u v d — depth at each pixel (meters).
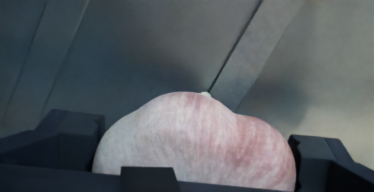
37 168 0.085
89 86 0.162
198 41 0.154
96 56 0.157
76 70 0.160
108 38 0.155
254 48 0.152
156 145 0.106
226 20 0.150
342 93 0.160
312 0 0.147
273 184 0.110
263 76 0.158
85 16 0.152
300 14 0.149
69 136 0.118
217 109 0.114
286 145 0.118
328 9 0.148
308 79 0.158
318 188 0.125
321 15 0.149
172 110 0.109
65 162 0.120
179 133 0.105
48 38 0.154
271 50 0.152
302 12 0.148
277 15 0.147
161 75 0.160
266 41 0.151
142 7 0.150
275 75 0.158
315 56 0.155
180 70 0.158
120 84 0.162
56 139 0.116
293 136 0.134
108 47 0.156
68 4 0.148
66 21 0.151
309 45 0.153
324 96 0.161
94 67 0.159
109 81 0.161
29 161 0.110
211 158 0.106
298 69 0.157
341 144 0.133
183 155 0.106
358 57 0.154
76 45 0.156
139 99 0.164
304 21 0.150
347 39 0.152
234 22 0.151
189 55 0.156
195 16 0.150
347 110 0.163
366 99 0.160
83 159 0.120
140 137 0.108
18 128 0.169
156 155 0.106
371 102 0.161
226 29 0.152
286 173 0.112
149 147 0.107
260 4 0.146
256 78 0.159
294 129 0.167
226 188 0.087
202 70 0.158
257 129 0.116
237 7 0.148
